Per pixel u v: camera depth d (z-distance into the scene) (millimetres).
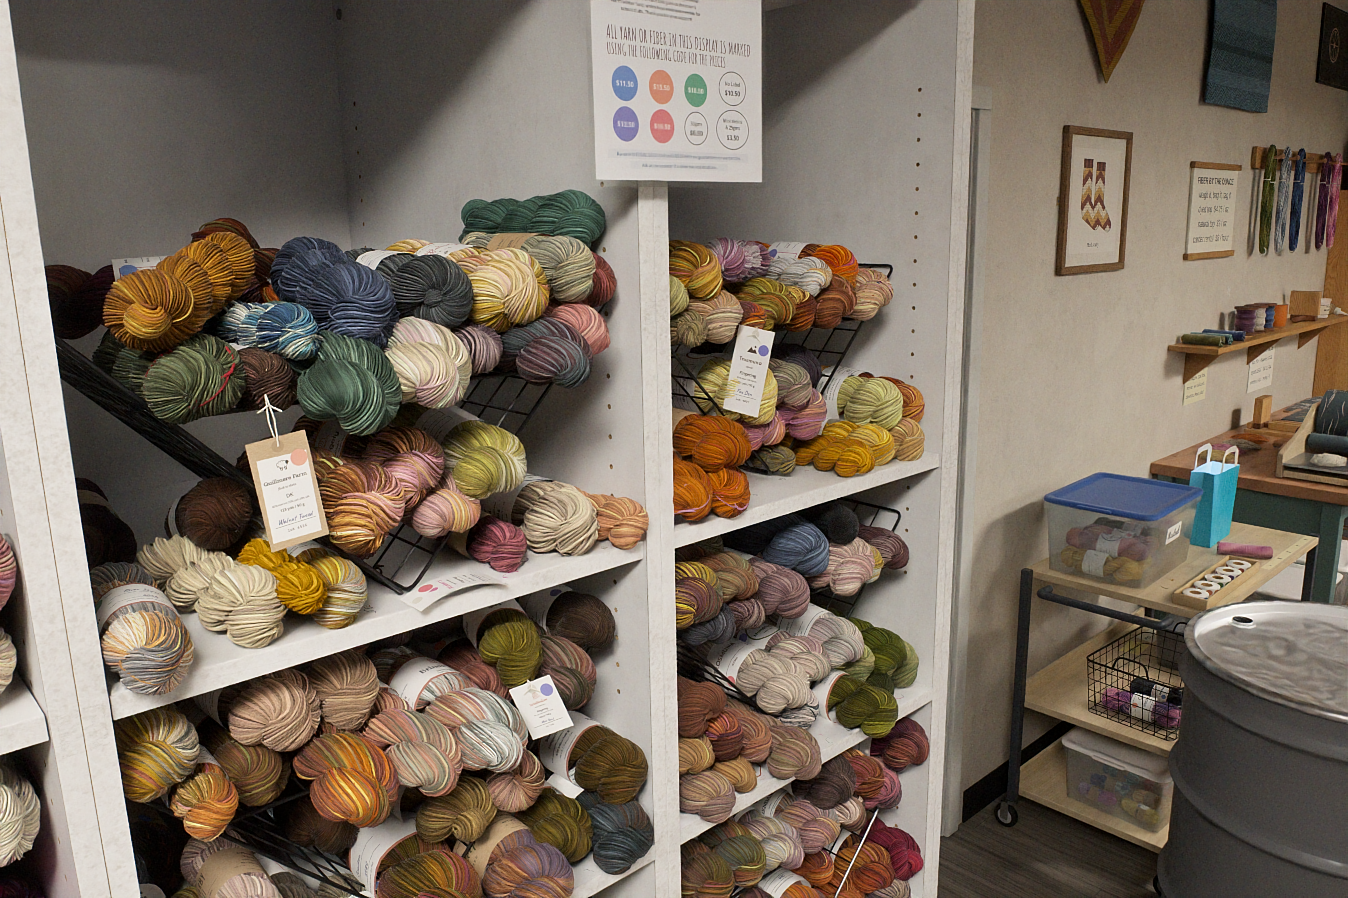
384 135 1305
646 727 1085
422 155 1242
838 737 1330
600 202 1003
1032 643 3122
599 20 870
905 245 1381
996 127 2564
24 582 660
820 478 1271
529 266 872
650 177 934
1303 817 1881
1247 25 3515
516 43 1064
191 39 1245
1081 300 3014
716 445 1082
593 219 972
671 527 1054
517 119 1084
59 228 1179
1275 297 4212
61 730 683
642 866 1099
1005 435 2819
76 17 1158
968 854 2827
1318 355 4718
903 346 1409
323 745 851
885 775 1426
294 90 1340
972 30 1293
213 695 857
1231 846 2006
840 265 1286
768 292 1185
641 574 1049
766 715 1280
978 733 2968
